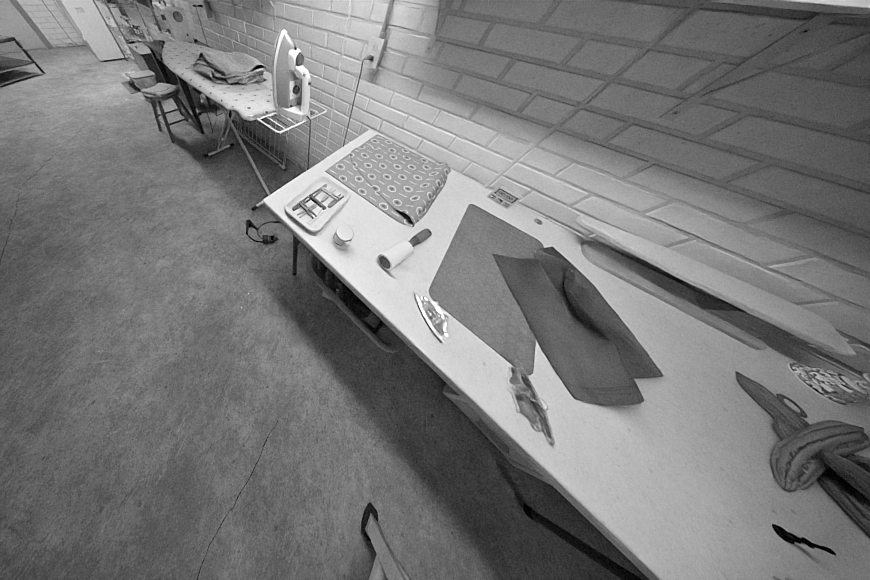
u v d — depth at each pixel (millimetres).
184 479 729
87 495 692
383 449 812
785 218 468
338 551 661
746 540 326
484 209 775
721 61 433
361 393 916
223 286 1171
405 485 759
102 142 1941
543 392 429
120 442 772
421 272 585
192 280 1179
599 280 614
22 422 785
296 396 893
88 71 2998
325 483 747
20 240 1254
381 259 571
